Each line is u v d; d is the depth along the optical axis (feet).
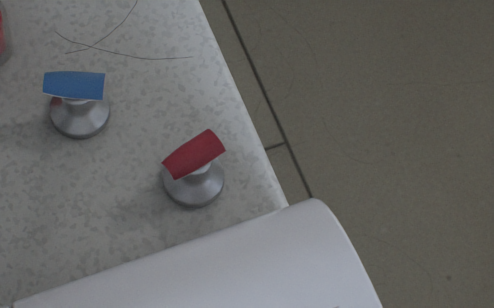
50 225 1.877
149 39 2.003
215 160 1.908
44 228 1.875
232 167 1.924
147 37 2.004
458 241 4.738
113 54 1.990
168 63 1.988
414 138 4.894
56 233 1.873
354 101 4.945
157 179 1.912
